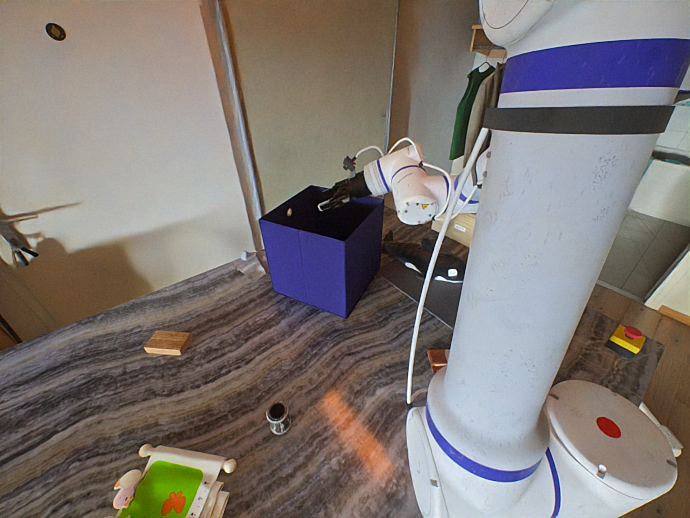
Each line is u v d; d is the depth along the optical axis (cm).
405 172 75.3
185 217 150.8
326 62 158.7
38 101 101.6
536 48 20.8
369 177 82.5
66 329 97.8
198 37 121.3
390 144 225.9
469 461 36.0
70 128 109.5
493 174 26.4
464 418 36.8
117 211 130.8
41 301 128.0
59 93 103.8
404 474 65.0
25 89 98.5
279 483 63.6
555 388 48.0
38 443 70.0
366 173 82.9
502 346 29.9
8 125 99.7
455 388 37.2
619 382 82.6
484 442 35.2
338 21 152.8
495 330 29.8
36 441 70.3
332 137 183.2
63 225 121.0
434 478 39.5
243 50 131.5
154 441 70.3
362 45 167.7
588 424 43.4
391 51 182.2
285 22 137.1
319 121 172.3
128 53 110.3
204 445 69.6
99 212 126.8
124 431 72.1
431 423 40.8
